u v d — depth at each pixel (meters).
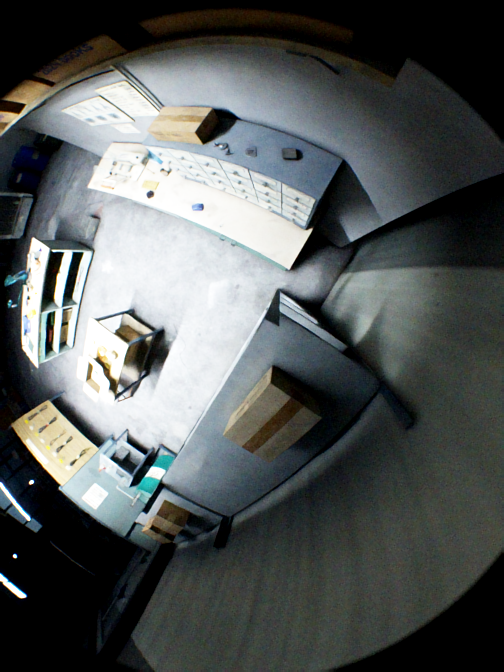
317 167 0.636
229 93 0.419
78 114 0.538
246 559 0.607
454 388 0.320
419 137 0.208
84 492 2.335
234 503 0.983
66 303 2.612
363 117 0.289
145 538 2.229
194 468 0.942
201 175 1.041
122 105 0.533
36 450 2.280
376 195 0.707
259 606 0.308
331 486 0.571
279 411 0.592
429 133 0.160
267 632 0.171
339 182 0.814
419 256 0.683
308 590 0.271
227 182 1.005
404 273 0.786
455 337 0.372
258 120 0.582
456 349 0.356
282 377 0.652
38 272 1.829
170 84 0.374
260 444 0.644
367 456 0.514
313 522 0.509
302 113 0.424
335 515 0.455
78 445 2.968
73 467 2.558
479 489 0.116
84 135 1.000
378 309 0.929
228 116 0.612
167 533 1.166
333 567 0.293
